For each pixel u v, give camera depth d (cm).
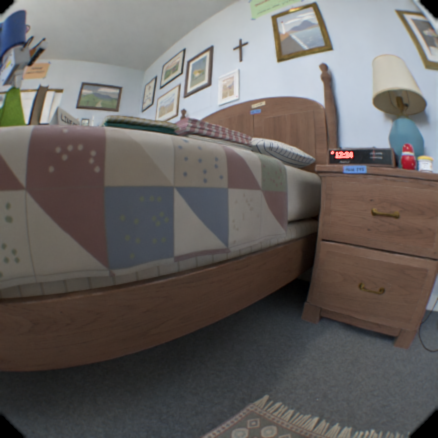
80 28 138.5
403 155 50.1
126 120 39.7
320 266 71.7
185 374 49.1
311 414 30.2
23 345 19.0
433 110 50.7
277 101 118.2
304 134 107.4
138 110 305.3
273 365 52.8
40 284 26.1
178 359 55.6
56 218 25.7
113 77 262.4
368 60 72.8
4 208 18.9
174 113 218.3
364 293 57.5
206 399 39.6
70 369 38.8
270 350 60.6
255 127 133.3
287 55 110.5
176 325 42.2
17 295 22.3
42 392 24.2
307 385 41.6
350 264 62.4
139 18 154.7
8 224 19.6
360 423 20.5
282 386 43.1
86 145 27.8
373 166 55.8
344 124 95.3
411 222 45.1
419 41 36.9
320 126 99.9
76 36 151.6
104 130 30.5
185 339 66.7
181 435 26.4
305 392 39.0
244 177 52.0
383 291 51.6
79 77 223.8
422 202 41.6
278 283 69.4
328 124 95.3
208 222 46.2
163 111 237.6
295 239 76.8
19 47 16.8
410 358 34.9
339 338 61.0
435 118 51.2
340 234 65.7
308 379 44.0
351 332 62.8
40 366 20.5
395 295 48.1
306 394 38.1
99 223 30.1
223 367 53.1
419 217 42.7
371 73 74.5
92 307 29.6
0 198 18.2
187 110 202.7
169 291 40.3
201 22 176.9
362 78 79.9
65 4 81.8
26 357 18.8
